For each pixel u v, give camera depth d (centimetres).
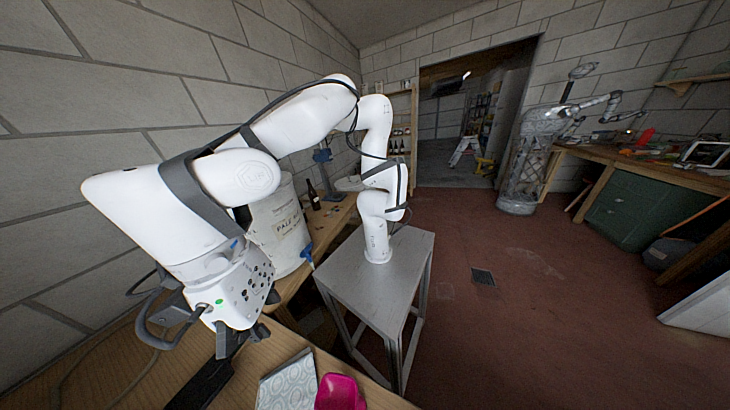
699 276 104.3
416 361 93.3
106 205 12.2
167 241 14.5
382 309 44.8
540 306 108.7
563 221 176.5
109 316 55.5
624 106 170.0
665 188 110.4
